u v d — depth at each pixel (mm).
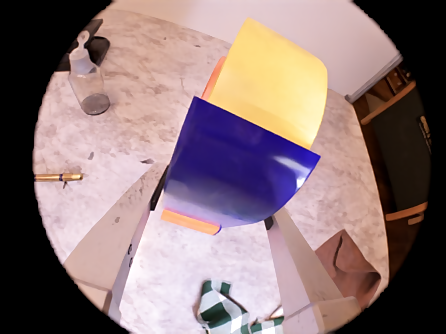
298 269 66
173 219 149
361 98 2477
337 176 427
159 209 261
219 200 84
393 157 1632
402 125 1592
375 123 1934
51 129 247
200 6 433
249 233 292
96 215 227
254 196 79
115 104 308
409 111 1525
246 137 65
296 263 68
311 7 400
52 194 214
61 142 247
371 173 488
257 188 76
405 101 1583
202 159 68
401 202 1438
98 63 325
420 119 1383
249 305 243
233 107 66
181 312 212
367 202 428
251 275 264
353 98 614
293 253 73
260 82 67
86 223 218
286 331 57
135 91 335
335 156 458
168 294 217
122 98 318
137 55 378
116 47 368
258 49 69
